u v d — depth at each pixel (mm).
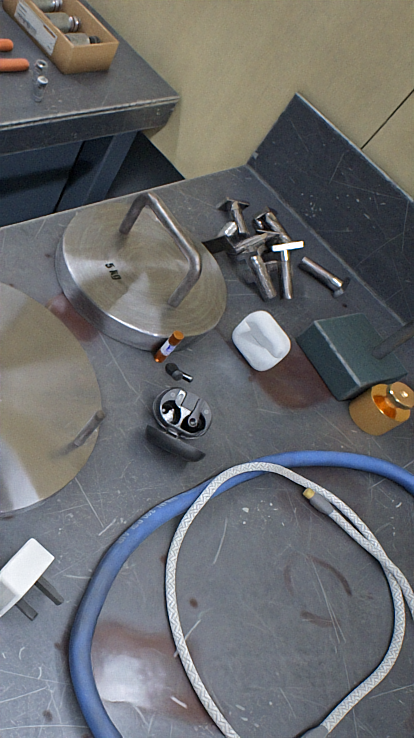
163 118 842
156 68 838
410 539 537
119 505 470
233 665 430
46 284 568
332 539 512
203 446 523
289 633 455
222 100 779
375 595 495
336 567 498
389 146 648
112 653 409
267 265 652
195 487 486
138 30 838
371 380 581
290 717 422
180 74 813
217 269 614
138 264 583
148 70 832
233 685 422
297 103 698
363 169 669
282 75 708
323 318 662
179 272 594
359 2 620
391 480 567
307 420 575
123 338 552
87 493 467
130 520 466
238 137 781
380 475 566
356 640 469
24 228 599
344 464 545
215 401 554
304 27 669
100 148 887
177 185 712
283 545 494
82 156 922
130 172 1067
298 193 738
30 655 394
